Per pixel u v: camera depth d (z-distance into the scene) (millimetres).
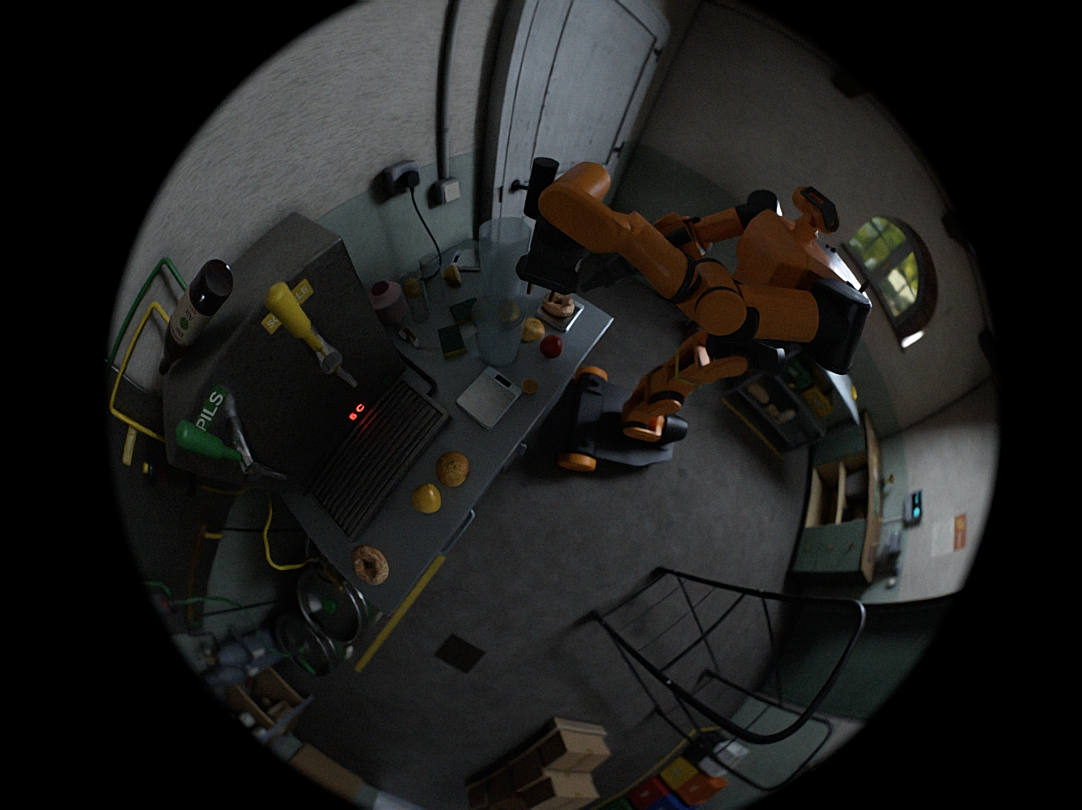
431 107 282
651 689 924
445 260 741
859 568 662
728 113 606
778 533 1527
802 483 1786
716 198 1197
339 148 212
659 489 1491
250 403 196
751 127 597
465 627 987
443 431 545
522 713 770
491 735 634
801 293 259
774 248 320
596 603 1165
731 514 1516
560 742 557
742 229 480
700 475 1583
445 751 462
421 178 457
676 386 878
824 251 287
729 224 492
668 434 1277
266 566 501
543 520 1304
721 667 1002
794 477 1784
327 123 139
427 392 570
